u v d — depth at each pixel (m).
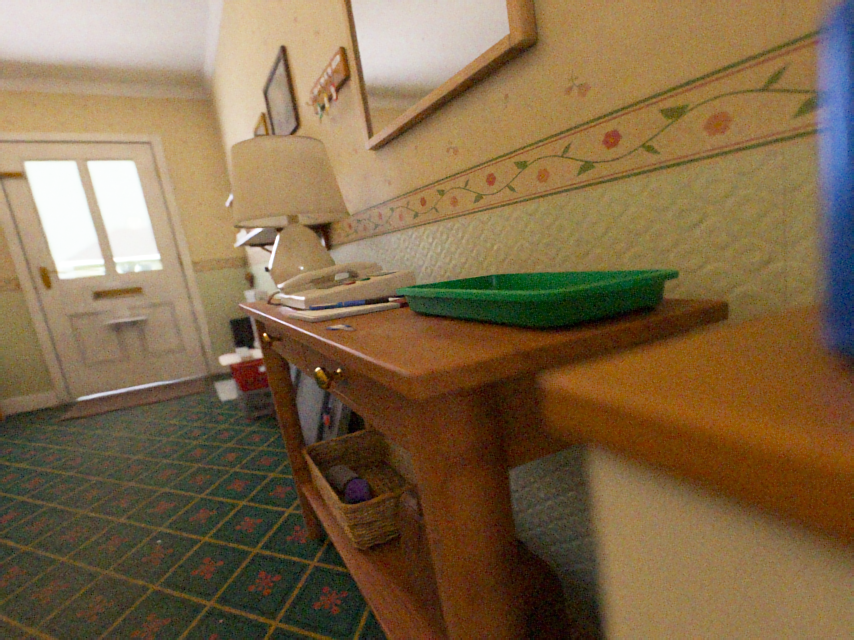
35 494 1.593
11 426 2.482
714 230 0.410
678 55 0.404
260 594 0.976
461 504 0.313
